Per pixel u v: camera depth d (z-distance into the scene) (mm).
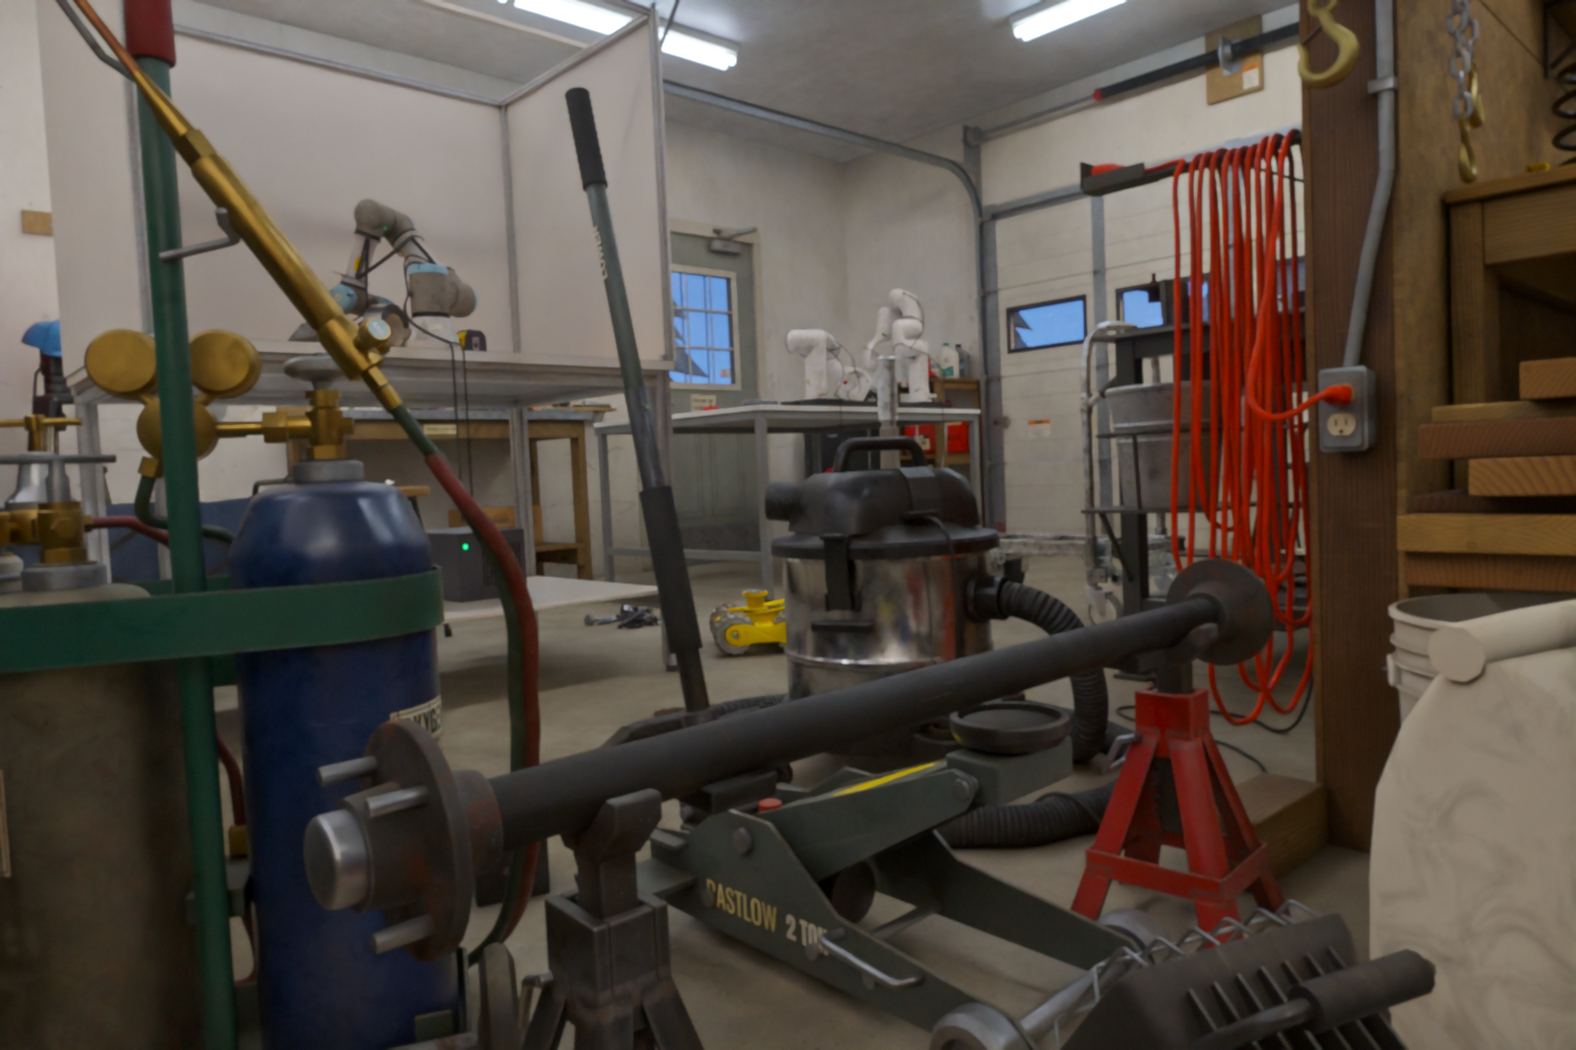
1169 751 1177
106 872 823
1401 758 803
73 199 2382
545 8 4473
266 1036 892
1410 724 797
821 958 1037
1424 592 1370
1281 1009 565
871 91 5872
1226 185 1456
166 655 808
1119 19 5055
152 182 818
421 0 2720
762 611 3161
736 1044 986
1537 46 1802
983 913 1129
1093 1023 656
